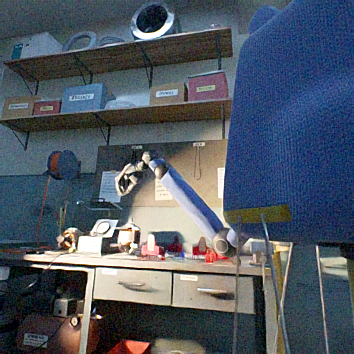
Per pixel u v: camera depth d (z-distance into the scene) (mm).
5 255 1471
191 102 1908
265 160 457
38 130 2521
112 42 2236
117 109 2044
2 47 2986
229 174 536
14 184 2471
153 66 2432
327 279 1702
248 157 495
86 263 1347
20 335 1520
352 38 361
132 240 1443
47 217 2299
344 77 357
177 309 1867
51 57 2341
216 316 1799
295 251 1784
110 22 2692
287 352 358
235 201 510
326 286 1694
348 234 328
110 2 2505
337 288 1677
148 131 2275
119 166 2239
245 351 1709
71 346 1436
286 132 409
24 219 2350
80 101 2187
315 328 1653
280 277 1658
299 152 375
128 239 1441
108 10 2596
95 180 2260
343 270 1693
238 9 2043
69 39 2547
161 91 2028
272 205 432
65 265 1404
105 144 2345
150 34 2145
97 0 2487
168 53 2246
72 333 1467
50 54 2319
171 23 2127
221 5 2422
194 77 2007
